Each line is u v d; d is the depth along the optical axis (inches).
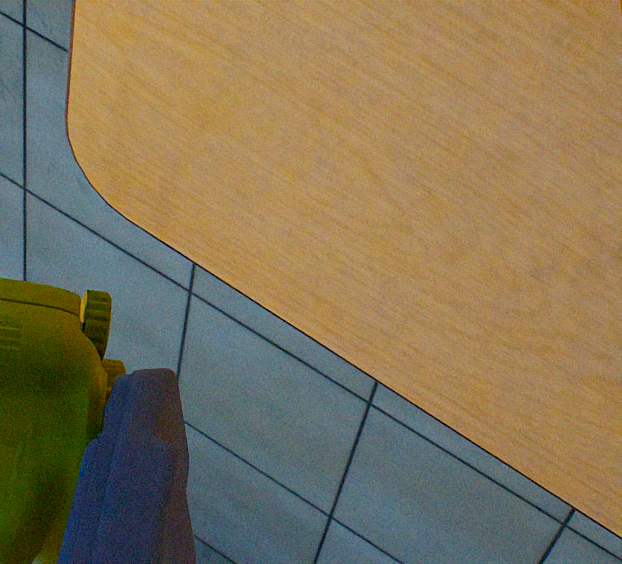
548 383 16.97
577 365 16.48
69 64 18.47
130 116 18.39
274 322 69.29
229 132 17.45
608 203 14.67
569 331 16.20
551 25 13.68
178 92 17.53
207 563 90.11
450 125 15.26
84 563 7.86
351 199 16.93
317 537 80.03
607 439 16.99
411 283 17.26
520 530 68.39
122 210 19.84
